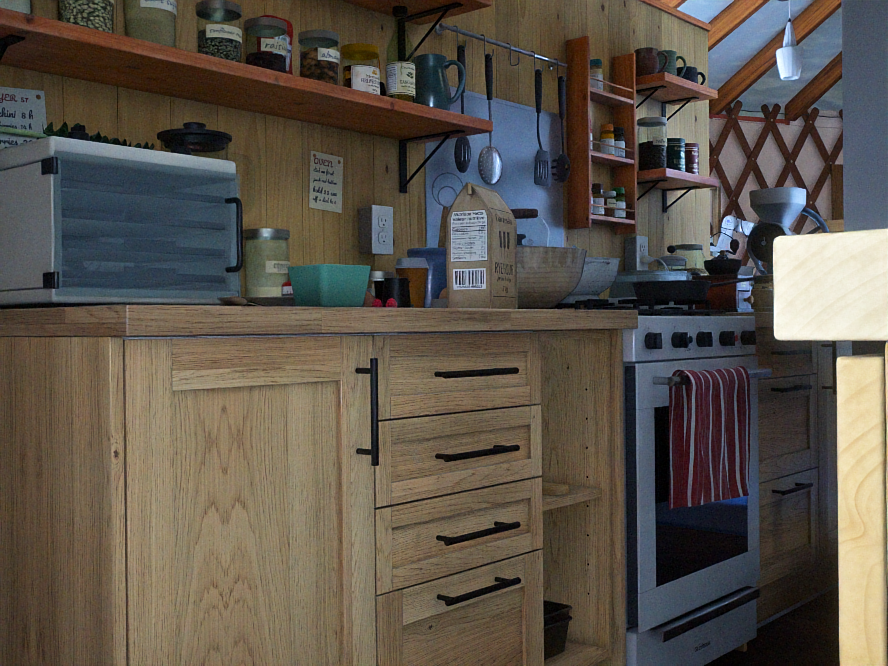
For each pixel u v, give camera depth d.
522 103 2.933
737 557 2.577
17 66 1.805
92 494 1.338
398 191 2.546
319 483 1.583
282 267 2.096
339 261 2.395
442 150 2.668
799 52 5.172
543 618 2.122
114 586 1.310
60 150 1.458
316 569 1.577
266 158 2.235
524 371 1.980
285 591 1.531
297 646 1.548
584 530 2.260
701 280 2.846
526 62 2.949
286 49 2.077
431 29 2.485
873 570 0.376
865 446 0.378
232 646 1.458
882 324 0.366
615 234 3.296
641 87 3.308
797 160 6.724
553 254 2.104
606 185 3.264
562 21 3.087
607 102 3.221
